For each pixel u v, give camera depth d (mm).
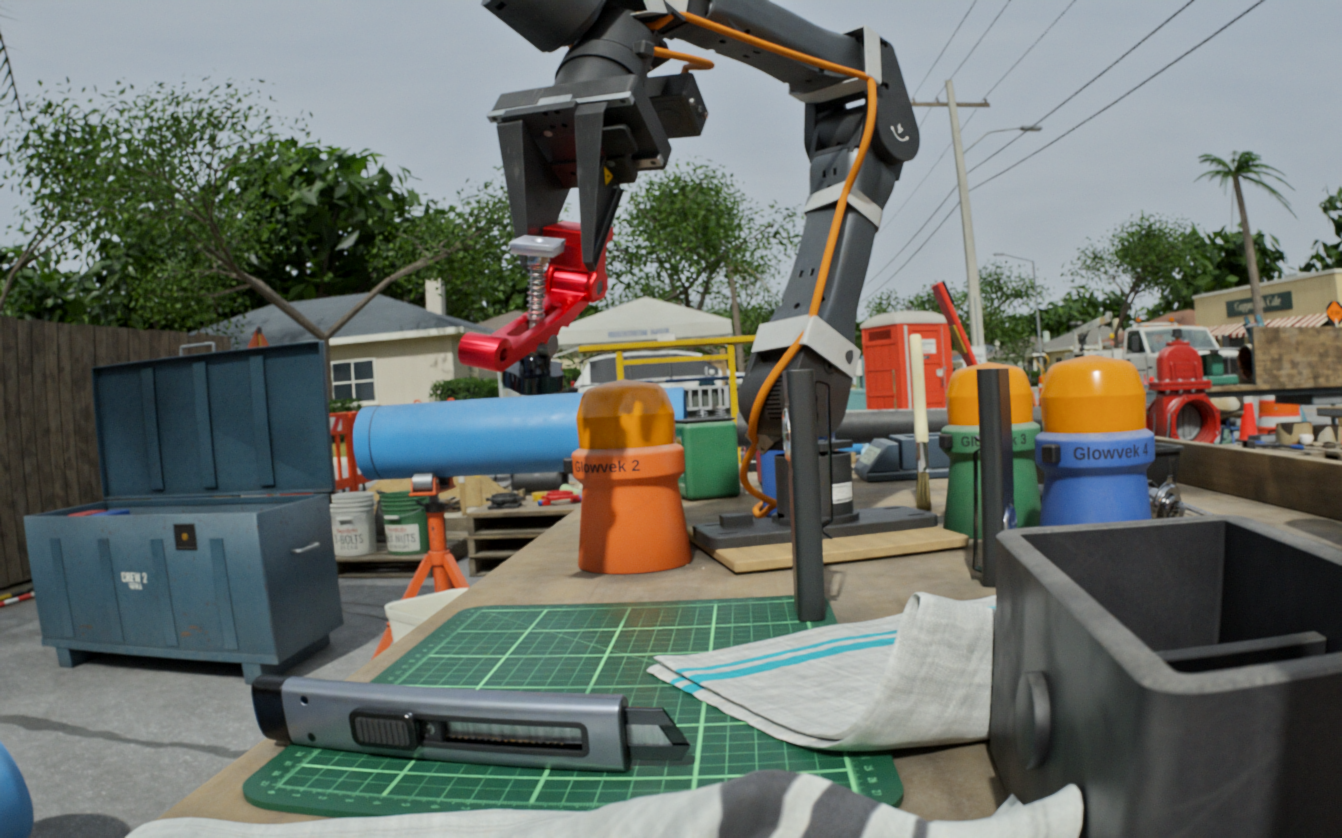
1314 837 116
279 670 3096
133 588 2982
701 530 714
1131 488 530
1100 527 271
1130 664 137
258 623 2945
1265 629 226
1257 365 5525
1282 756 117
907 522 705
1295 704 117
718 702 353
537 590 612
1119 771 136
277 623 2983
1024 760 202
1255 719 118
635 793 273
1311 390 5537
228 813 255
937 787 264
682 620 499
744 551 663
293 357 3524
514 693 298
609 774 290
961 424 708
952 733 284
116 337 5839
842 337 702
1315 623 193
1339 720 115
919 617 275
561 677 403
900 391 15479
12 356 4655
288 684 310
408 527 5075
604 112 539
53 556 3005
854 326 719
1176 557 266
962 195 22147
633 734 292
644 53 573
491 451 3069
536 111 529
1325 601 189
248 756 307
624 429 655
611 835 185
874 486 1110
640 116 536
